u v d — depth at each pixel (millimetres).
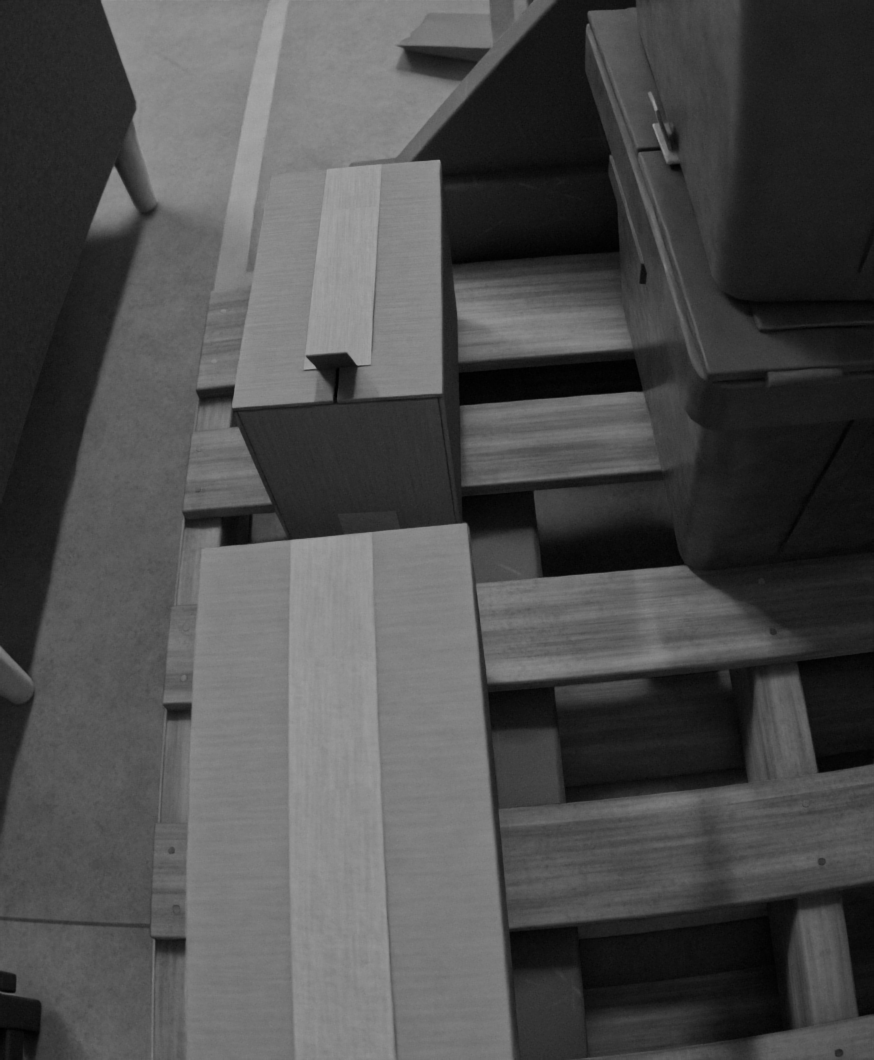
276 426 662
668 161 576
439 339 662
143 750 845
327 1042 398
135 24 1571
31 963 739
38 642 911
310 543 541
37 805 820
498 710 766
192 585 814
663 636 742
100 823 809
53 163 910
